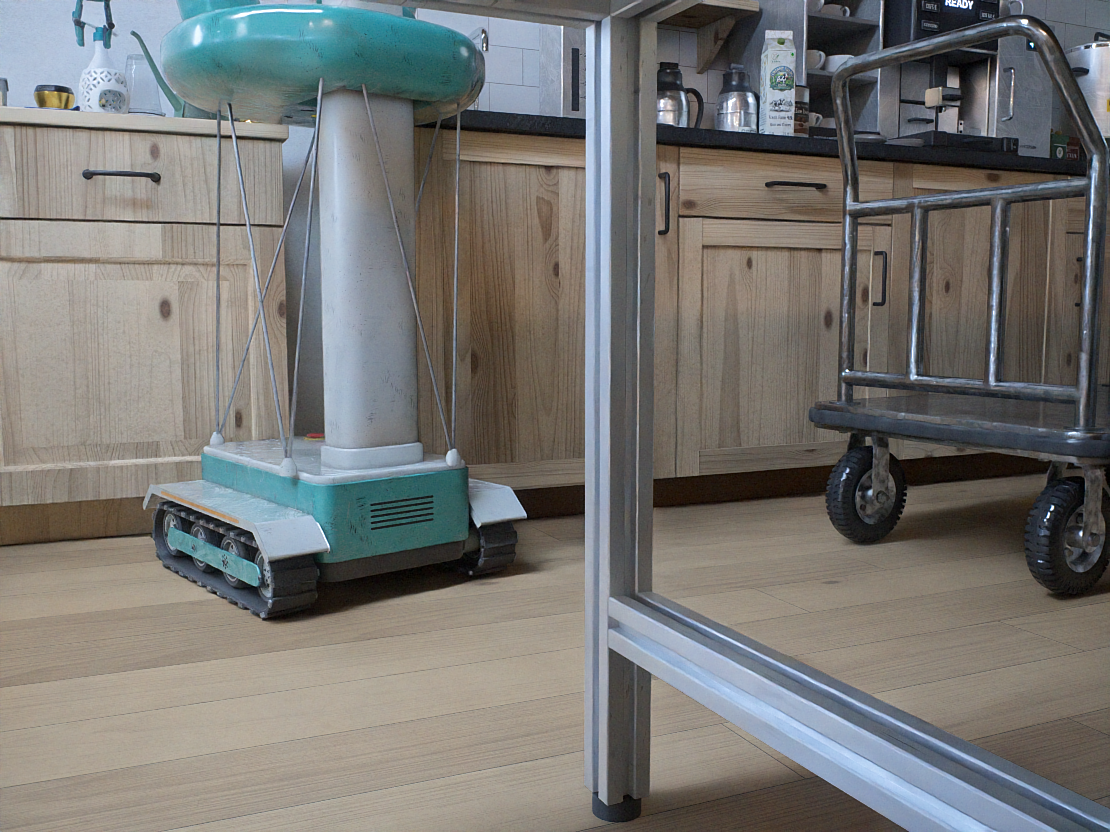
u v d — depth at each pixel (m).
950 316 2.801
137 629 1.585
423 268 2.179
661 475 2.468
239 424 2.253
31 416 2.081
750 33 2.969
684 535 2.238
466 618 1.643
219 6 1.727
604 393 0.946
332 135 1.676
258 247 2.229
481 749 1.156
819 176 2.571
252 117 1.878
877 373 2.051
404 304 1.756
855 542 2.169
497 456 2.298
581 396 2.368
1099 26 3.757
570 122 2.252
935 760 0.611
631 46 0.927
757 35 2.939
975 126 3.053
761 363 2.562
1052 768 1.103
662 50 3.038
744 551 2.091
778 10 2.846
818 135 2.800
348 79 1.600
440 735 1.194
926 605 1.710
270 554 1.574
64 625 1.604
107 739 1.180
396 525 1.732
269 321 2.254
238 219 2.207
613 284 0.930
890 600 1.740
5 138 2.013
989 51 2.913
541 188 2.278
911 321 1.963
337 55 1.569
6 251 2.033
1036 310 2.931
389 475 1.720
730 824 0.987
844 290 2.106
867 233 2.649
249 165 2.205
